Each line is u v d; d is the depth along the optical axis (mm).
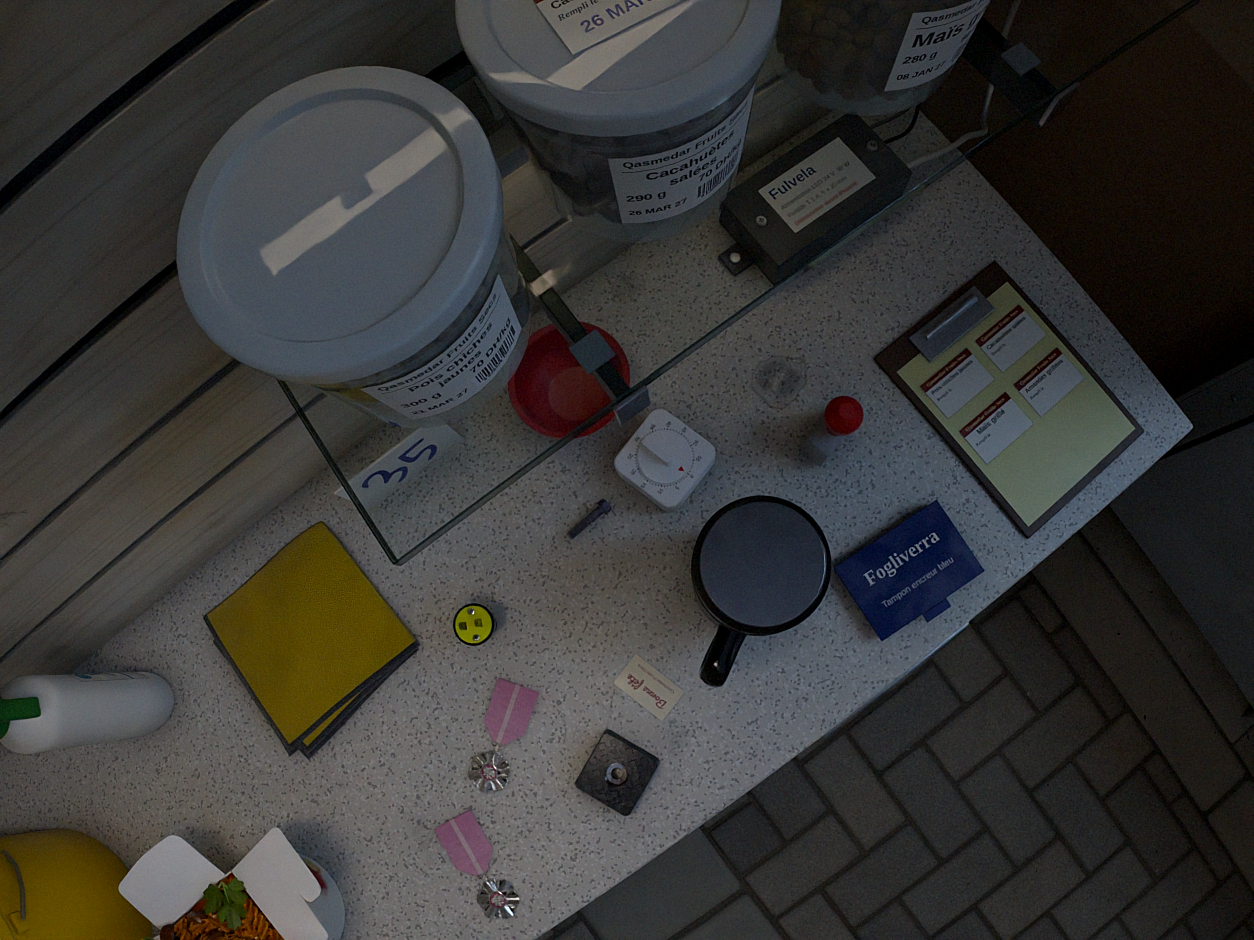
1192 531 1215
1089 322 684
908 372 684
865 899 1430
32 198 302
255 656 679
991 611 1502
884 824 1451
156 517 588
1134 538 1396
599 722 661
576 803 652
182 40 302
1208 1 616
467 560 691
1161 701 1442
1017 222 703
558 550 687
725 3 274
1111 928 1378
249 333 262
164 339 437
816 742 1485
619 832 646
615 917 1460
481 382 341
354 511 706
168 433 513
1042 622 1487
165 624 703
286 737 667
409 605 689
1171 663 1452
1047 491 659
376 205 271
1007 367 678
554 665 672
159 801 677
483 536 694
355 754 672
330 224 271
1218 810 1397
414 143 274
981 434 670
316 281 268
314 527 701
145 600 687
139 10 267
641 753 637
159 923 556
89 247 347
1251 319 818
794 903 1443
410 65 386
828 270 709
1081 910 1390
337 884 655
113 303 387
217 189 275
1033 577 1505
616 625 673
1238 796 1397
